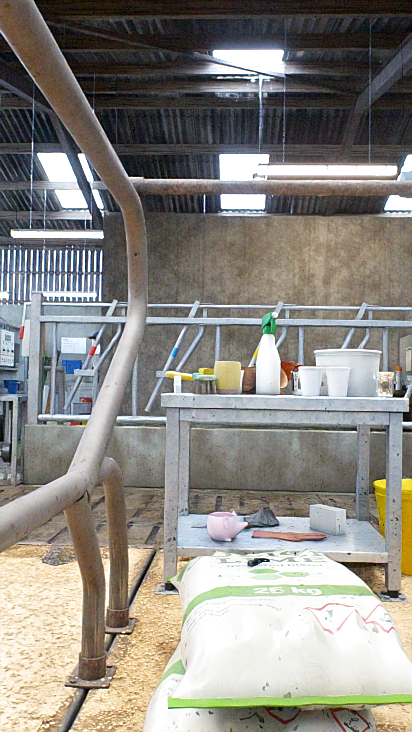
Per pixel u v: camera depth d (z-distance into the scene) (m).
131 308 1.769
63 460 5.136
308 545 1.895
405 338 7.253
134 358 1.597
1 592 1.817
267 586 1.121
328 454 5.045
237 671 0.935
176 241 7.687
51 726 1.113
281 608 1.038
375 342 7.533
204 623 0.998
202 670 0.928
